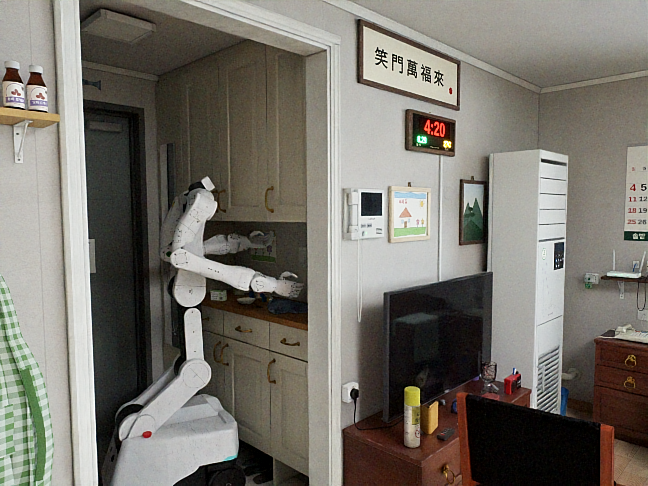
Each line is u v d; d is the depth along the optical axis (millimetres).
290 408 2394
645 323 3178
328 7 1994
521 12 2178
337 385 2118
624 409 2964
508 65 2977
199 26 2325
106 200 3086
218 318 2795
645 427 2892
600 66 3007
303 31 1882
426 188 2535
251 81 2467
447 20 2266
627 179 3198
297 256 2849
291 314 2483
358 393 2156
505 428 1546
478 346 2639
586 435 1399
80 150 1338
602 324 3356
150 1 1531
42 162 1277
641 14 2206
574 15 2214
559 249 2989
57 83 1283
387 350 2058
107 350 3136
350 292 2176
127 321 3220
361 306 2196
